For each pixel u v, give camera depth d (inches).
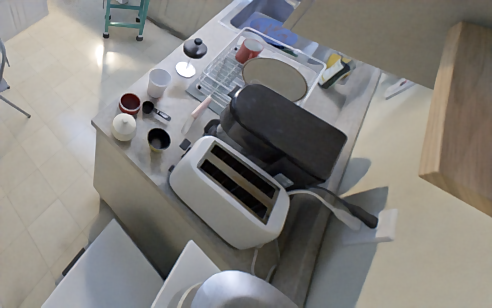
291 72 33.15
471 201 9.83
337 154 23.14
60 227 56.37
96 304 31.18
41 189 61.68
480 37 15.42
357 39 20.27
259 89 27.99
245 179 24.10
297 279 22.11
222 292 13.56
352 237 21.22
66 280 32.52
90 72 88.36
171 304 17.87
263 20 63.83
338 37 21.02
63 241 54.66
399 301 15.93
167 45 98.82
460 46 14.87
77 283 32.35
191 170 24.86
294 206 29.16
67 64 90.77
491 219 15.02
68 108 77.97
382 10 18.59
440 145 10.76
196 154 25.70
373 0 18.64
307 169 22.42
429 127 11.84
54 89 82.92
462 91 12.68
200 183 24.35
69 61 91.82
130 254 34.38
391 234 18.84
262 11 66.39
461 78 13.25
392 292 16.54
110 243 35.13
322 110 38.16
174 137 34.52
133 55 94.61
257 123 25.03
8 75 86.63
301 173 23.06
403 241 18.03
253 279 14.11
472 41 15.18
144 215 40.31
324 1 20.52
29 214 57.99
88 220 57.38
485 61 14.10
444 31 17.29
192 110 37.59
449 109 11.95
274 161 25.08
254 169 24.77
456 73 13.47
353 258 20.24
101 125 35.59
